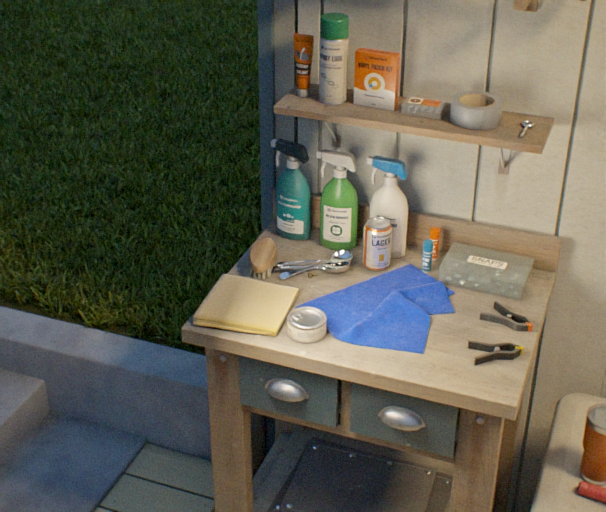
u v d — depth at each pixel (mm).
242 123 4444
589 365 2464
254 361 2138
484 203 2352
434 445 2067
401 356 2037
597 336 2415
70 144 4199
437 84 2250
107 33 5507
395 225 2333
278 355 2059
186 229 3570
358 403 2088
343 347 2064
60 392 3024
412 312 2163
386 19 2219
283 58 2361
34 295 3139
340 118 2190
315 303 2205
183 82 4795
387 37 2239
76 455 2909
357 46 2276
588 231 2290
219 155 4113
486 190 2334
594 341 2425
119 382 2905
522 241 2322
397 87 2202
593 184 2230
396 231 2342
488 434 2021
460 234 2373
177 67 4933
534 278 2307
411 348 2058
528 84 2173
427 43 2212
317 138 2433
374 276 2311
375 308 2189
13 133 4293
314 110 2216
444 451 2065
